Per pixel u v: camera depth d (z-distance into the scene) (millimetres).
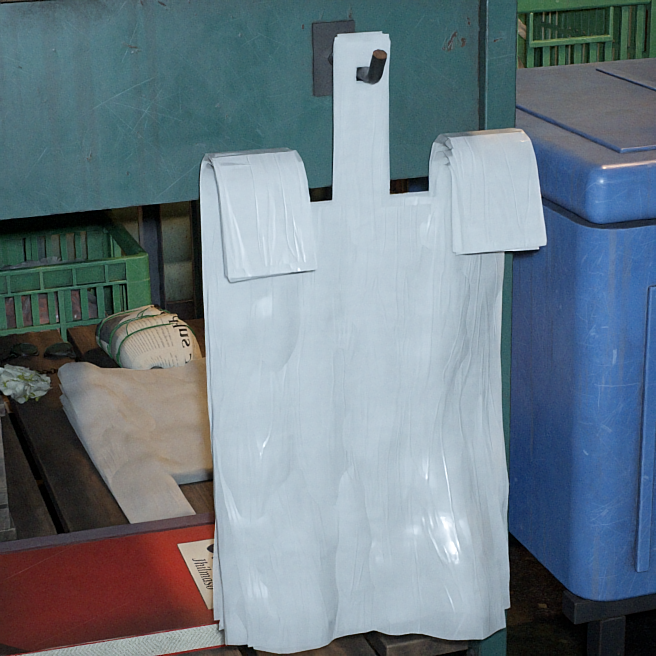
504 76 1184
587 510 1366
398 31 1159
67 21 1084
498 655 1337
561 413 1371
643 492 1355
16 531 1547
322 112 1159
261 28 1127
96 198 1126
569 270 1318
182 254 2748
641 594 1399
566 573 1407
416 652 1345
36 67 1086
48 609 1357
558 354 1360
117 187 1129
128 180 1129
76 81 1097
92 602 1367
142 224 2502
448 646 1353
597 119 1401
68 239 2678
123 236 2288
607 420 1333
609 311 1301
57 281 2168
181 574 1412
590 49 2160
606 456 1344
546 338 1378
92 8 1086
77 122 1106
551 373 1378
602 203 1261
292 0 1128
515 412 1463
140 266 2191
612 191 1259
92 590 1388
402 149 1188
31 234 2417
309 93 1152
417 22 1162
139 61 1107
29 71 1086
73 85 1098
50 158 1108
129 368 1894
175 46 1112
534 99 1487
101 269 2183
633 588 1393
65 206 1121
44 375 1892
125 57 1103
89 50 1094
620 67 1630
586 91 1518
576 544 1384
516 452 1474
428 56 1172
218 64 1125
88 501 1607
